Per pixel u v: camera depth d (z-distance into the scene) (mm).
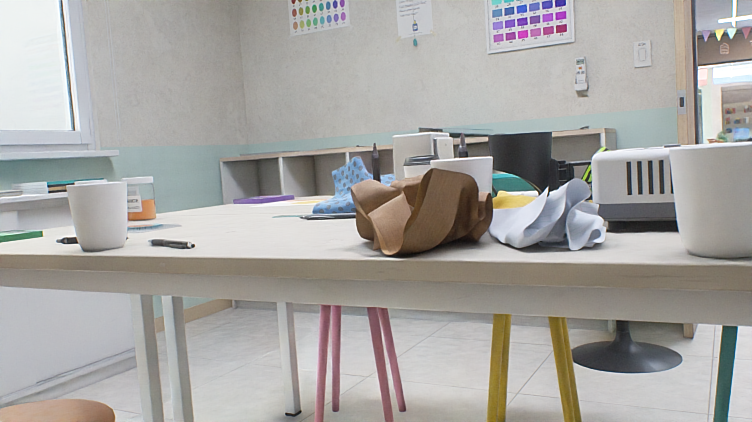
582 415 2087
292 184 3818
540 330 3097
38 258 1001
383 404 1992
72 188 967
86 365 2740
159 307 3574
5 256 1039
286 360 2226
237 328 3532
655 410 2086
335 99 3925
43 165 2985
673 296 622
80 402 1183
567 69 3280
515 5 3362
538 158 951
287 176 3776
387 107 3769
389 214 746
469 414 2157
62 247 1071
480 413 2159
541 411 2141
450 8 3532
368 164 3718
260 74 4163
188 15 3810
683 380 2328
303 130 4054
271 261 791
